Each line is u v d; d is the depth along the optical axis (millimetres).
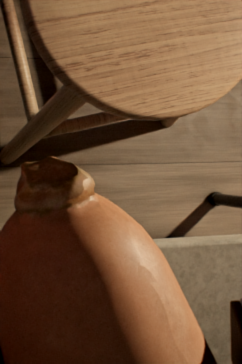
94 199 104
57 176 102
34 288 97
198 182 1188
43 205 100
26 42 1088
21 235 100
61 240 97
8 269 100
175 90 691
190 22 696
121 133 1142
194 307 389
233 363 122
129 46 676
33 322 97
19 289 98
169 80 689
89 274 95
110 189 1140
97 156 1131
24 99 904
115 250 98
